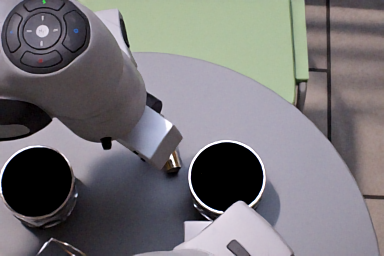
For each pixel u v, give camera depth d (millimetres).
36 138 1016
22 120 687
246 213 647
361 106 1849
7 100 675
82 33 643
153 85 1044
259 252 635
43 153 947
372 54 1902
